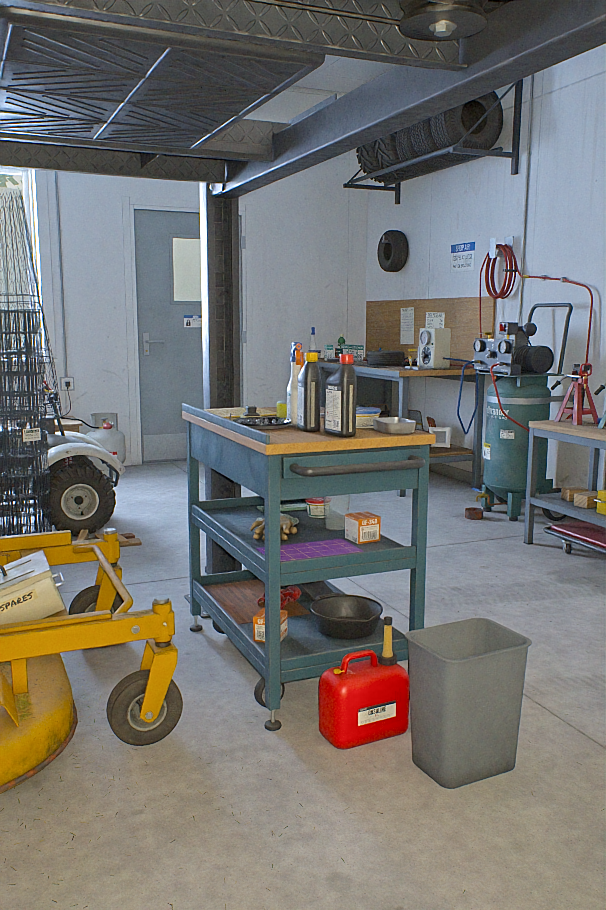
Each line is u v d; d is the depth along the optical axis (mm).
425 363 5570
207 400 3254
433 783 2118
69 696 2228
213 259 3139
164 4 1361
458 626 2253
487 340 4806
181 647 2977
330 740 2292
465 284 5833
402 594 3554
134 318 6445
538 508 5175
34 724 2043
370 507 5182
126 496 5475
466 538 4462
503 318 5459
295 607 2886
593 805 2030
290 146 2378
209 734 2359
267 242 6790
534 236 5125
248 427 2356
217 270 3219
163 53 1501
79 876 1767
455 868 1795
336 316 7145
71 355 6312
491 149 5249
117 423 6228
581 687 2672
